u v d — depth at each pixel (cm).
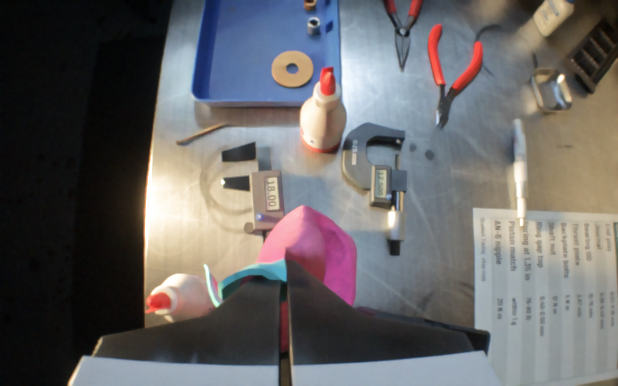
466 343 7.4
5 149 133.5
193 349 6.9
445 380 6.2
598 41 48.5
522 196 41.8
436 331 7.8
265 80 44.4
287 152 42.8
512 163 44.2
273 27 46.1
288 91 44.2
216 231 40.5
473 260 41.3
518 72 47.3
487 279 40.8
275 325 8.0
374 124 42.3
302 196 41.8
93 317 121.8
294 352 7.1
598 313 40.6
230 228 40.6
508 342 39.4
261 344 7.2
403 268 40.7
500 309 40.2
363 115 44.3
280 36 45.9
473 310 40.1
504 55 47.8
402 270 40.7
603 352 39.5
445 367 6.5
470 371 6.4
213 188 41.5
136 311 123.5
